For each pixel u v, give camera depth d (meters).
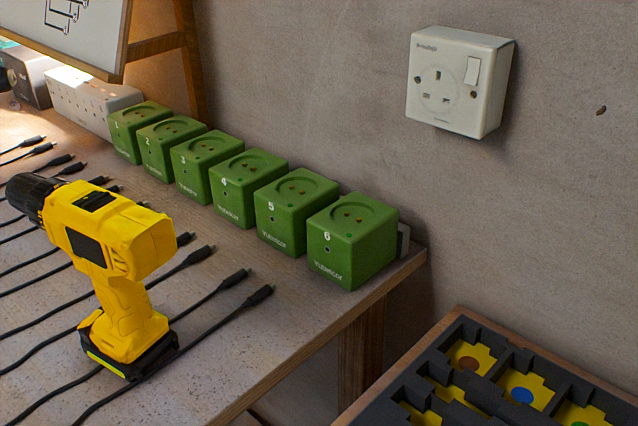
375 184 0.700
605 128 0.472
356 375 0.776
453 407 0.518
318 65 0.682
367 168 0.698
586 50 0.457
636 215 0.485
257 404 1.295
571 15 0.453
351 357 0.765
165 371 0.530
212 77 0.855
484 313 0.661
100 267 0.460
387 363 0.848
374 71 0.624
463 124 0.521
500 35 0.503
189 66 0.832
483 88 0.490
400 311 0.774
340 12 0.622
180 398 0.503
